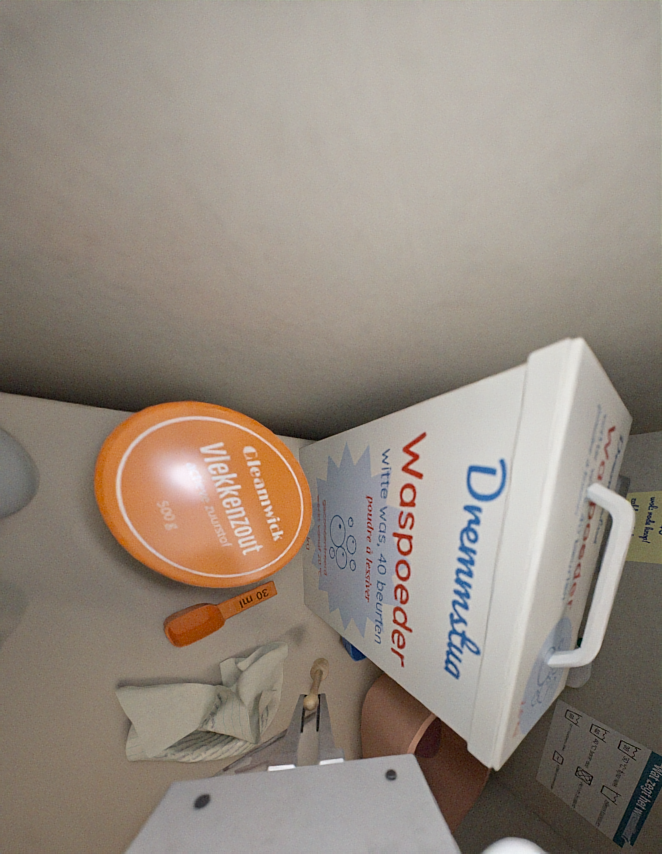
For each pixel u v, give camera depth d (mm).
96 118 59
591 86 54
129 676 236
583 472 116
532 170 68
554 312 119
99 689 224
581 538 138
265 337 140
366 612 215
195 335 139
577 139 62
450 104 56
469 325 128
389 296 110
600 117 58
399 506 168
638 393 207
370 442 184
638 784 396
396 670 191
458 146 63
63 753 219
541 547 104
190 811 108
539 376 95
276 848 97
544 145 63
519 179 69
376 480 184
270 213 79
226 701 261
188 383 199
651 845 397
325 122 59
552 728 485
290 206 77
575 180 70
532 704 148
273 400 232
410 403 235
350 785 127
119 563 215
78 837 237
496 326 129
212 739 269
